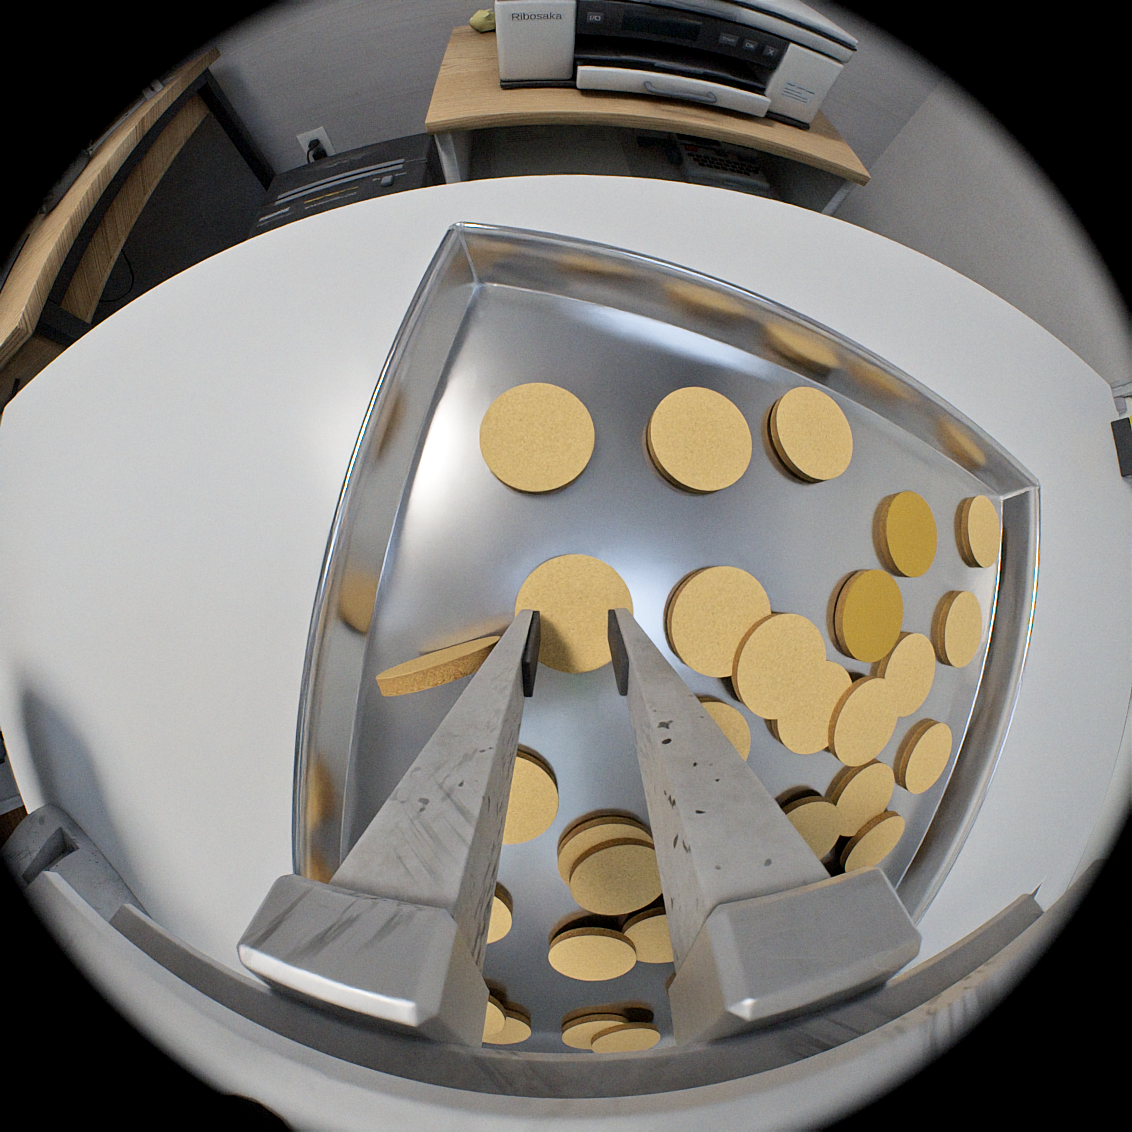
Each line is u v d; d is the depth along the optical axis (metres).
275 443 0.133
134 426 0.131
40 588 0.125
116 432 0.130
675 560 0.135
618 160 0.454
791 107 0.255
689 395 0.130
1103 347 0.180
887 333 0.142
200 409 0.132
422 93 0.446
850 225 0.144
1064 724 0.142
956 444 0.130
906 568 0.133
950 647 0.133
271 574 0.132
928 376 0.142
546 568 0.127
